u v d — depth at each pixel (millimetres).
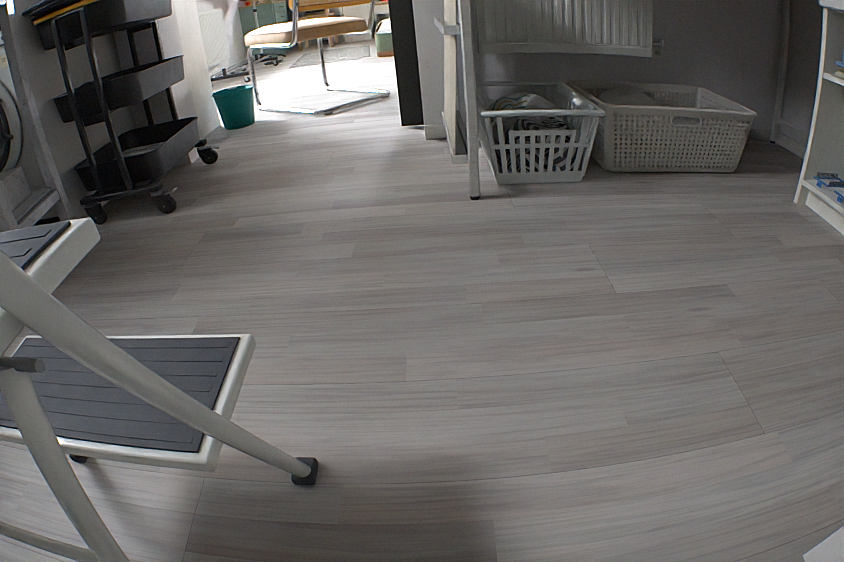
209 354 475
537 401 676
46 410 402
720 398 626
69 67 1232
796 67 1378
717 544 427
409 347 801
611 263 962
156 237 1238
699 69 1515
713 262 933
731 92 1558
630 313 822
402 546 496
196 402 324
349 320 873
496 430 639
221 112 2111
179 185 1575
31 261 206
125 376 244
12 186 1010
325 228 1185
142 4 1114
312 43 5866
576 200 1221
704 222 1083
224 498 559
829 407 558
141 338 503
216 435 357
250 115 2163
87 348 211
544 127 1284
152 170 1305
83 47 1286
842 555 300
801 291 812
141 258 1142
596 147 1399
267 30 2095
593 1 1336
